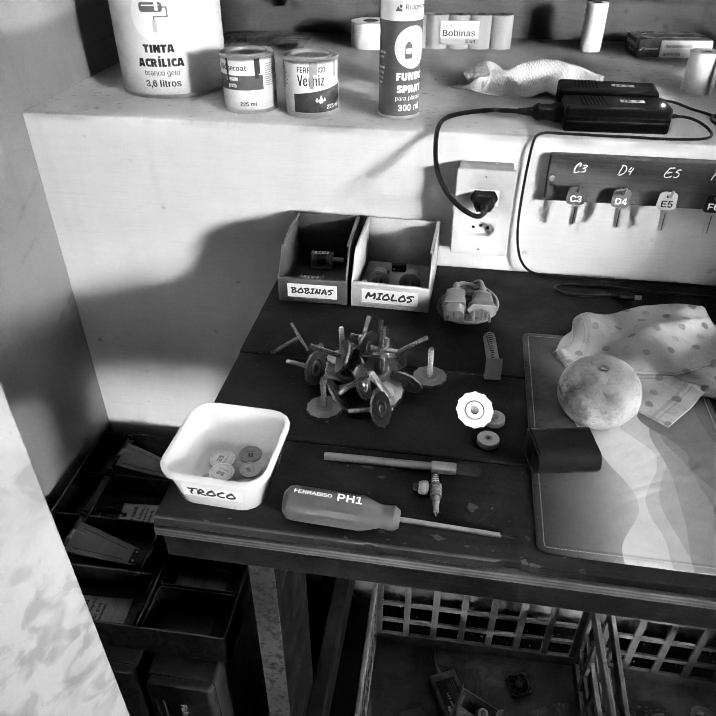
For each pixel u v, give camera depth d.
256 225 0.988
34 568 0.578
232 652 0.920
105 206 1.011
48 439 1.084
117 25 0.967
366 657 1.123
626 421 0.657
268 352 0.793
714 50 0.993
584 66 1.156
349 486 0.620
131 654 0.925
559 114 0.869
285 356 0.790
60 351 1.094
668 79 1.083
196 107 0.962
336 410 0.703
